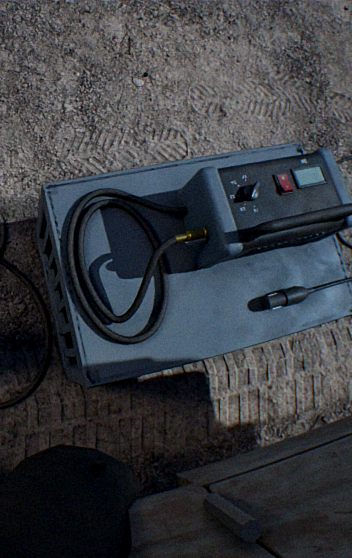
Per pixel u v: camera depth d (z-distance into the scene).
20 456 0.774
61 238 0.628
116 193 0.635
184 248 0.619
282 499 0.219
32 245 0.884
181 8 1.044
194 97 0.970
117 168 0.925
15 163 0.934
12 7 1.055
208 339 0.583
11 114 0.967
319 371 0.792
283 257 0.611
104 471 0.272
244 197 0.528
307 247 0.613
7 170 0.930
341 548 0.157
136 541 0.219
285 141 0.936
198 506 0.233
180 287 0.604
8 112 0.969
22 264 0.874
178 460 0.760
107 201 0.631
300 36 1.023
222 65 0.996
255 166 0.541
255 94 0.971
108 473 0.270
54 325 0.832
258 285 0.601
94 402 0.797
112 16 1.041
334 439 0.257
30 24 1.038
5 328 0.841
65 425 0.787
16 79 0.993
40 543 0.185
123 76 0.989
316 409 0.771
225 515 0.201
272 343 0.813
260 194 0.529
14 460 0.772
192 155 0.930
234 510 0.199
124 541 0.214
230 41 1.017
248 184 0.533
